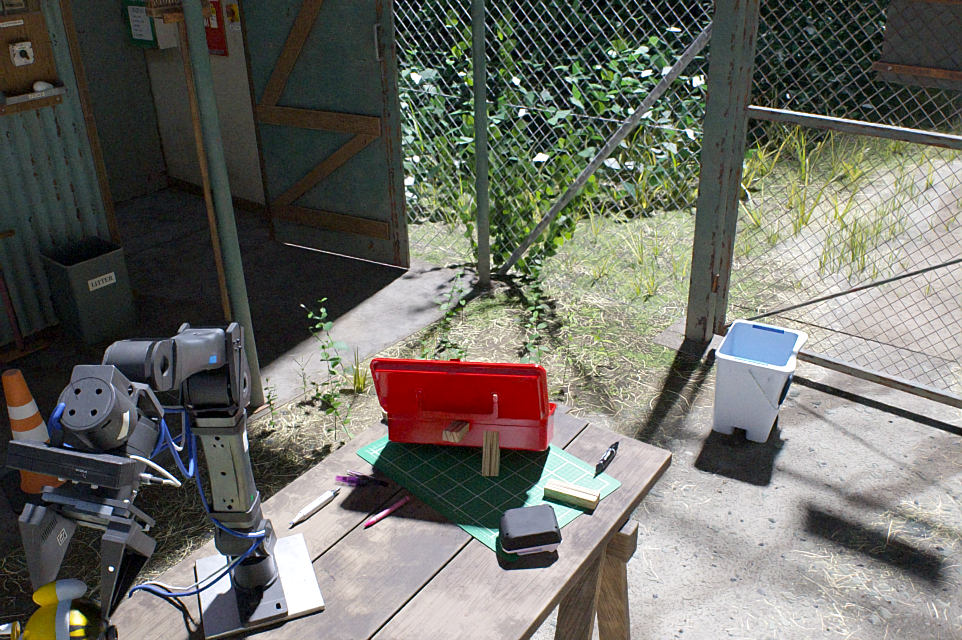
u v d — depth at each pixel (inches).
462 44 164.64
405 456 66.60
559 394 134.36
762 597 94.59
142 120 223.81
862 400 130.38
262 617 50.90
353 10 158.90
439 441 64.64
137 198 228.15
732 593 95.31
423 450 67.27
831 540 102.52
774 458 117.79
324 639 50.30
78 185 156.25
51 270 150.19
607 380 137.80
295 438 125.12
